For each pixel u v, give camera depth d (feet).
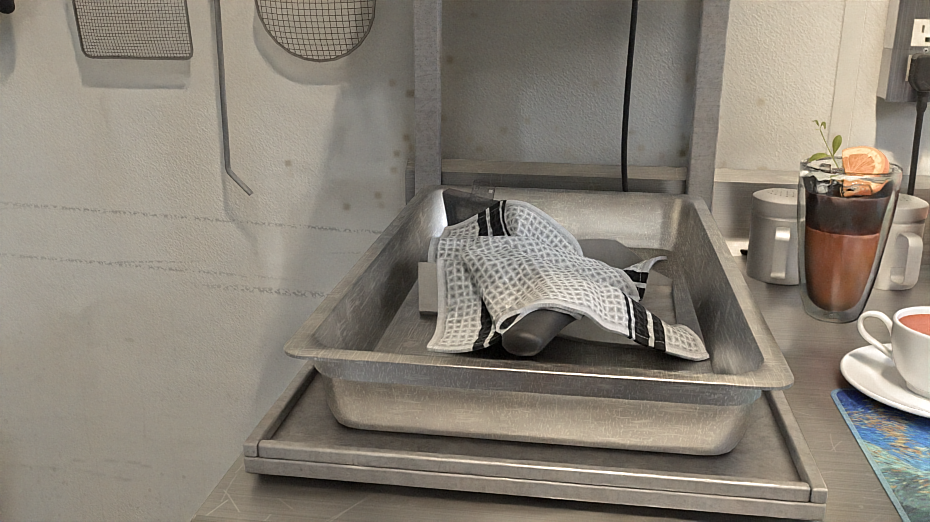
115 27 3.880
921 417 2.234
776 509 1.756
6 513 4.714
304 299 4.117
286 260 4.075
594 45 3.614
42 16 3.913
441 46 3.703
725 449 1.907
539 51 3.652
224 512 1.815
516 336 2.077
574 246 2.868
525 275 2.444
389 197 3.920
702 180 3.446
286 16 3.760
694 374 1.810
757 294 3.135
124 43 3.773
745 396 1.836
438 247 2.808
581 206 3.413
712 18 3.275
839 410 2.270
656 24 3.557
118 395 4.408
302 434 1.995
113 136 4.024
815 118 3.572
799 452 1.868
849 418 2.226
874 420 2.217
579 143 3.734
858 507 1.850
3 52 3.986
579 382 1.862
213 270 4.141
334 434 1.996
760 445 1.963
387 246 2.702
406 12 3.684
